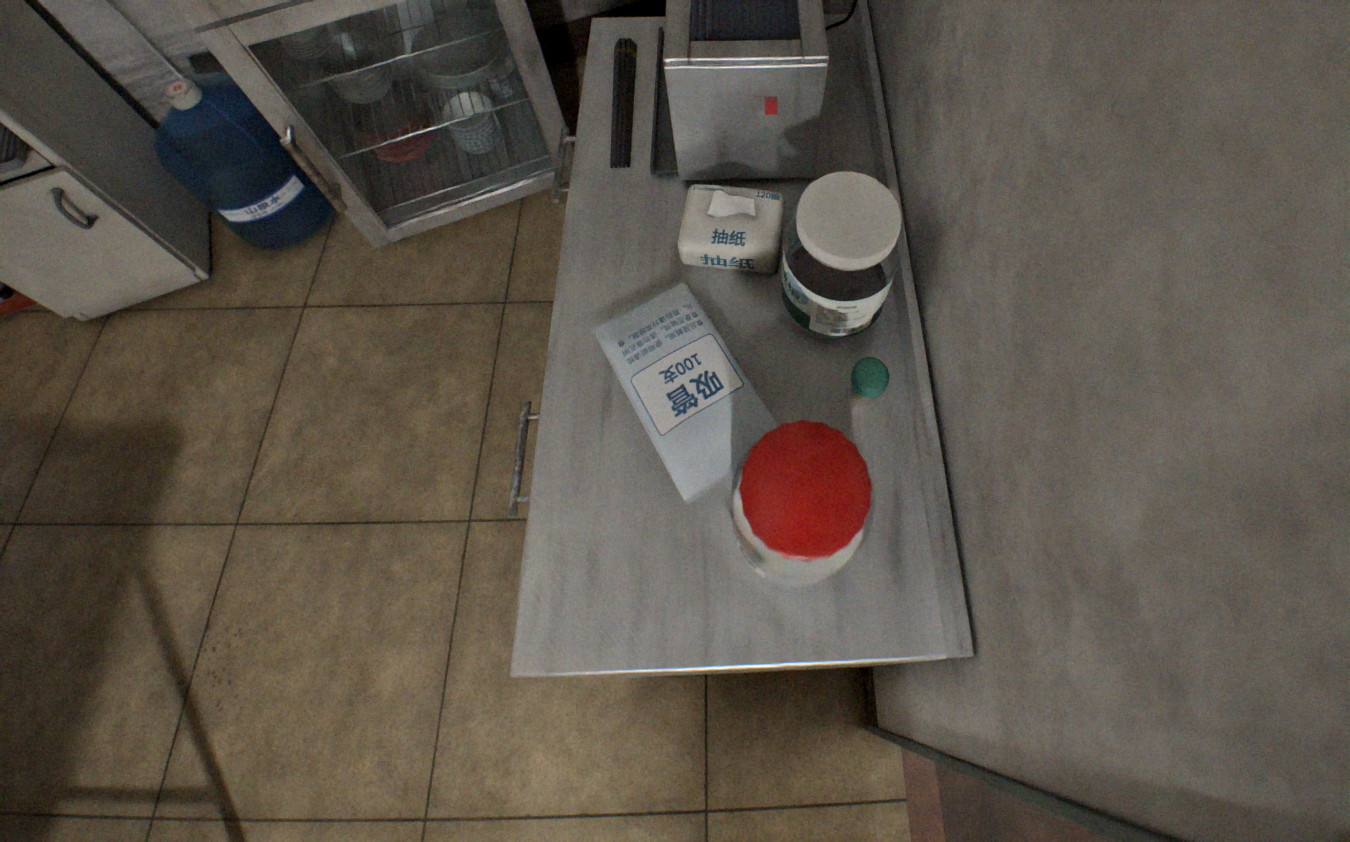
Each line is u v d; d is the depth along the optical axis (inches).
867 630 28.88
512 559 58.02
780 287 37.26
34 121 52.15
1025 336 21.75
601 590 29.43
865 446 32.94
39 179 53.55
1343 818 9.86
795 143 37.99
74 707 51.01
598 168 41.08
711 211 36.51
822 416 33.66
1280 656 11.22
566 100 84.78
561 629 28.61
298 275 71.46
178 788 48.74
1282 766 11.11
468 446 62.86
